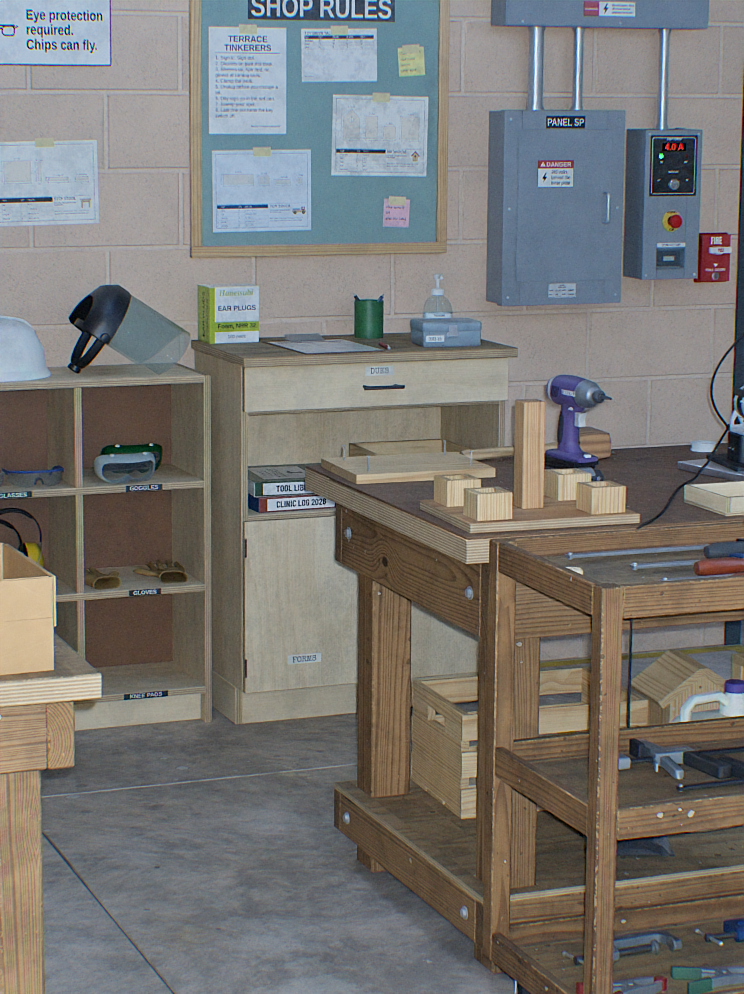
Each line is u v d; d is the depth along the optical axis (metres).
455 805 4.894
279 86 6.307
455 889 4.514
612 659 3.779
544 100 6.614
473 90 6.530
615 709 3.796
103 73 6.139
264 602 6.093
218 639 6.297
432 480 4.848
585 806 3.857
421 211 6.519
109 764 5.829
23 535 6.255
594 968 3.863
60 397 6.076
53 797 5.557
